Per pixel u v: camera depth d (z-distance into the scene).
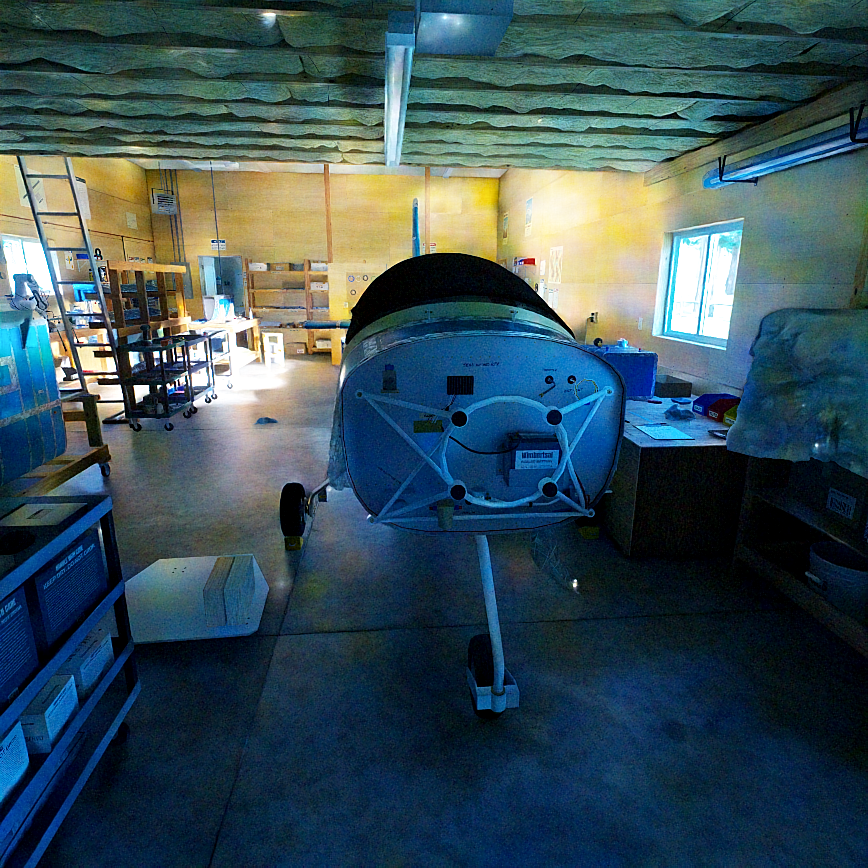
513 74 2.794
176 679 2.199
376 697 2.111
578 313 7.172
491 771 1.795
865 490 2.330
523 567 3.085
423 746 1.890
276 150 4.440
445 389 1.902
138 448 5.222
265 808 1.663
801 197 3.316
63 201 8.330
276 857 1.522
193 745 1.887
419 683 2.187
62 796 1.507
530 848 1.551
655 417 3.621
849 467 2.027
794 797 1.711
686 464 3.019
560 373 1.926
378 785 1.742
